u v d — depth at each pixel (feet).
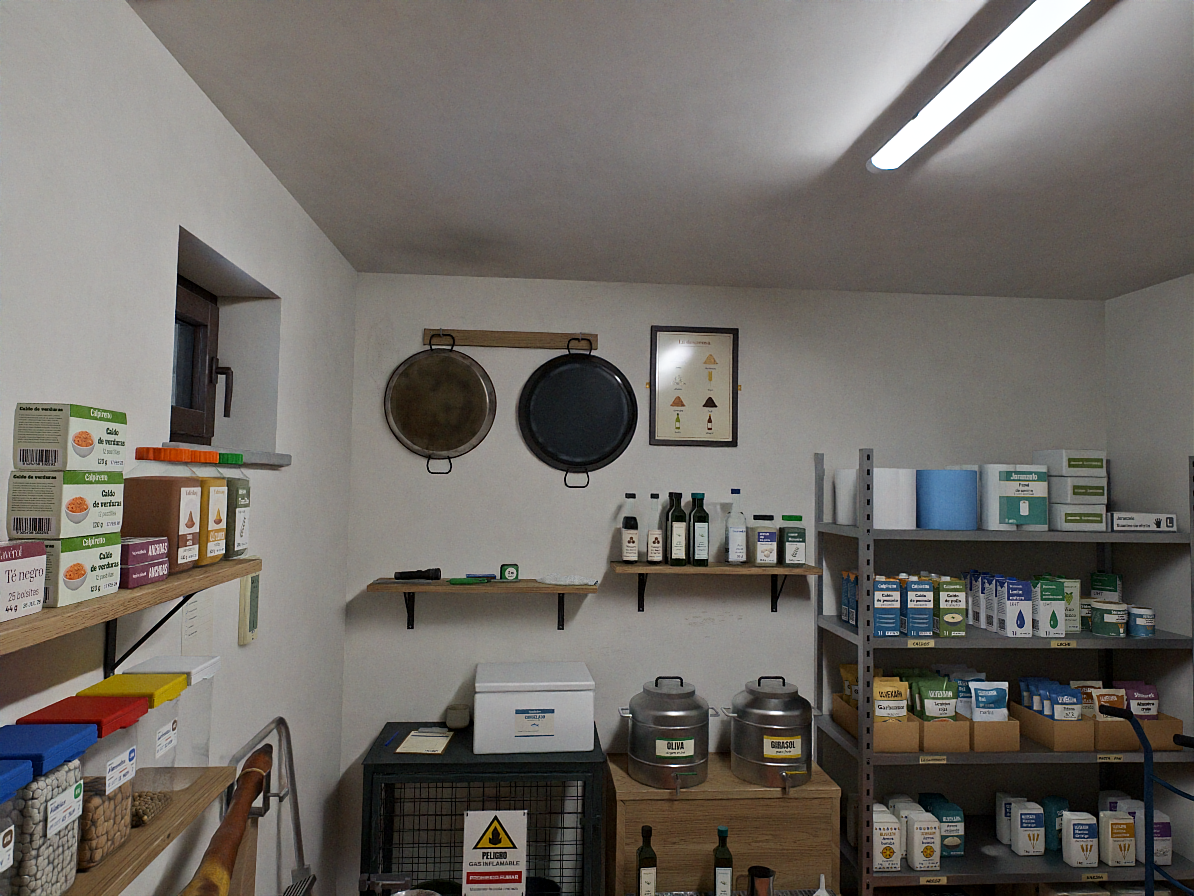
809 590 9.861
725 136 5.676
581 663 9.354
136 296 4.361
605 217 7.460
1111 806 9.188
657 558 9.147
